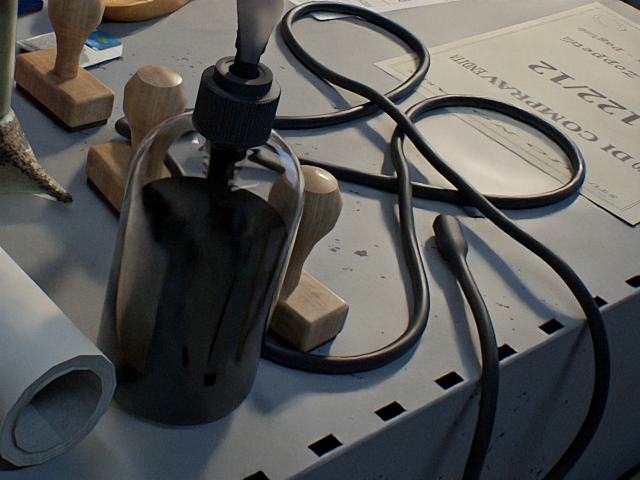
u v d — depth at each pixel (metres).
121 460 0.459
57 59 0.664
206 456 0.470
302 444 0.486
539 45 0.902
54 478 0.444
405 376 0.536
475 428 0.541
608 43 0.934
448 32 0.889
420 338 0.562
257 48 0.389
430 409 0.525
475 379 0.545
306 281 0.547
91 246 0.573
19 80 0.682
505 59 0.866
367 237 0.628
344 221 0.637
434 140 0.737
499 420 0.593
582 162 0.733
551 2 0.988
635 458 0.821
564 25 0.948
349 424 0.502
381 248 0.622
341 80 0.763
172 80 0.568
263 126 0.431
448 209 0.669
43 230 0.577
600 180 0.734
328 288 0.582
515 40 0.901
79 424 0.455
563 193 0.697
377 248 0.621
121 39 0.771
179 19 0.814
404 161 0.676
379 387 0.526
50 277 0.547
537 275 0.629
